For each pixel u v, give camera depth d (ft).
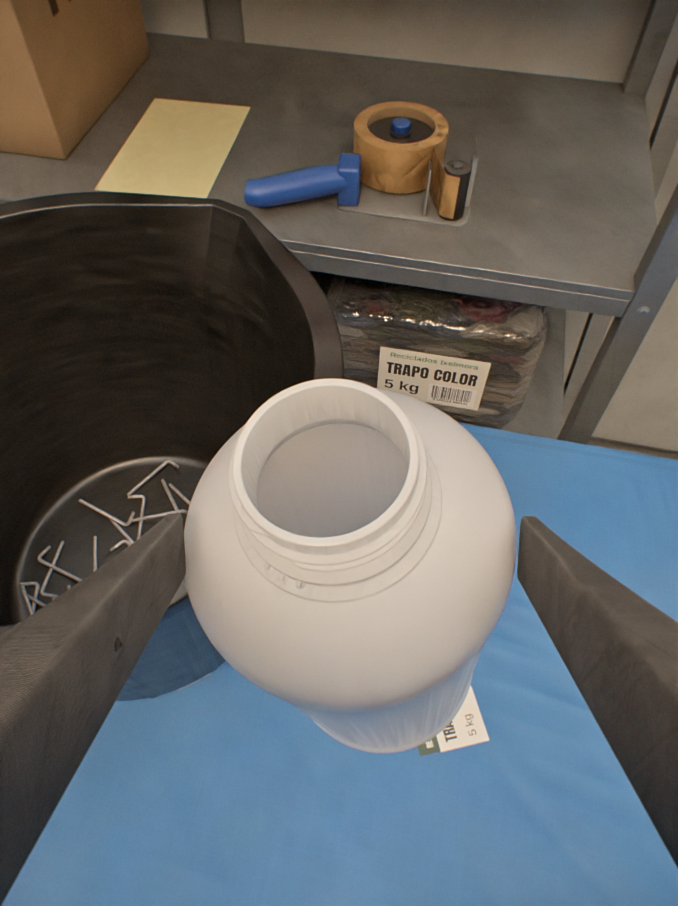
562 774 1.593
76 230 1.518
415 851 1.499
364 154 2.345
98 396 1.864
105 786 1.575
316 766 1.602
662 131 2.775
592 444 5.258
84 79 2.581
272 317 1.451
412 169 2.327
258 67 3.007
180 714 1.672
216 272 1.541
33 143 2.519
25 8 2.183
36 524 1.922
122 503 1.974
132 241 1.541
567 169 2.529
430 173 2.205
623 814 1.544
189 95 2.855
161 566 0.460
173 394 1.883
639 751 0.300
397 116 2.463
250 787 1.575
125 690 1.460
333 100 2.833
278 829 1.524
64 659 0.307
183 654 1.362
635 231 2.305
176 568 0.499
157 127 2.695
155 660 1.302
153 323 1.706
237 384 1.734
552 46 3.001
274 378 1.559
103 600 0.361
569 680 1.724
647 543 1.959
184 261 1.556
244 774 1.591
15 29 2.177
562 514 2.017
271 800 1.559
